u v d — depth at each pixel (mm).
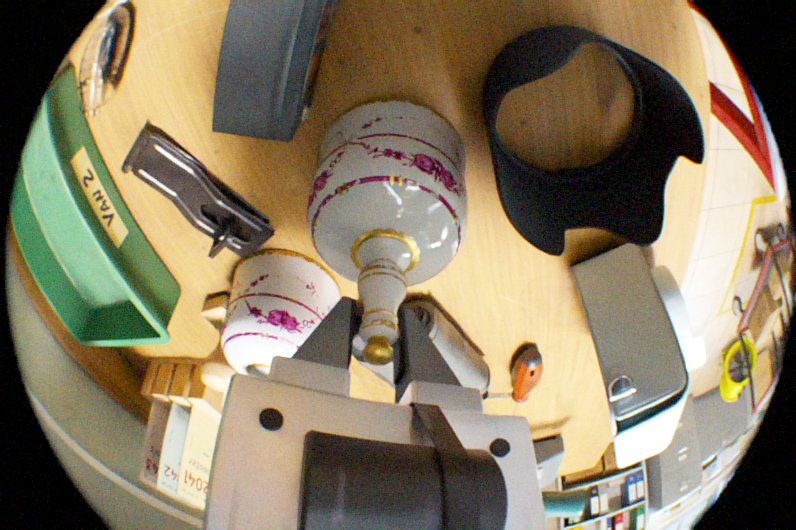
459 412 110
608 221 189
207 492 70
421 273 181
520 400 370
